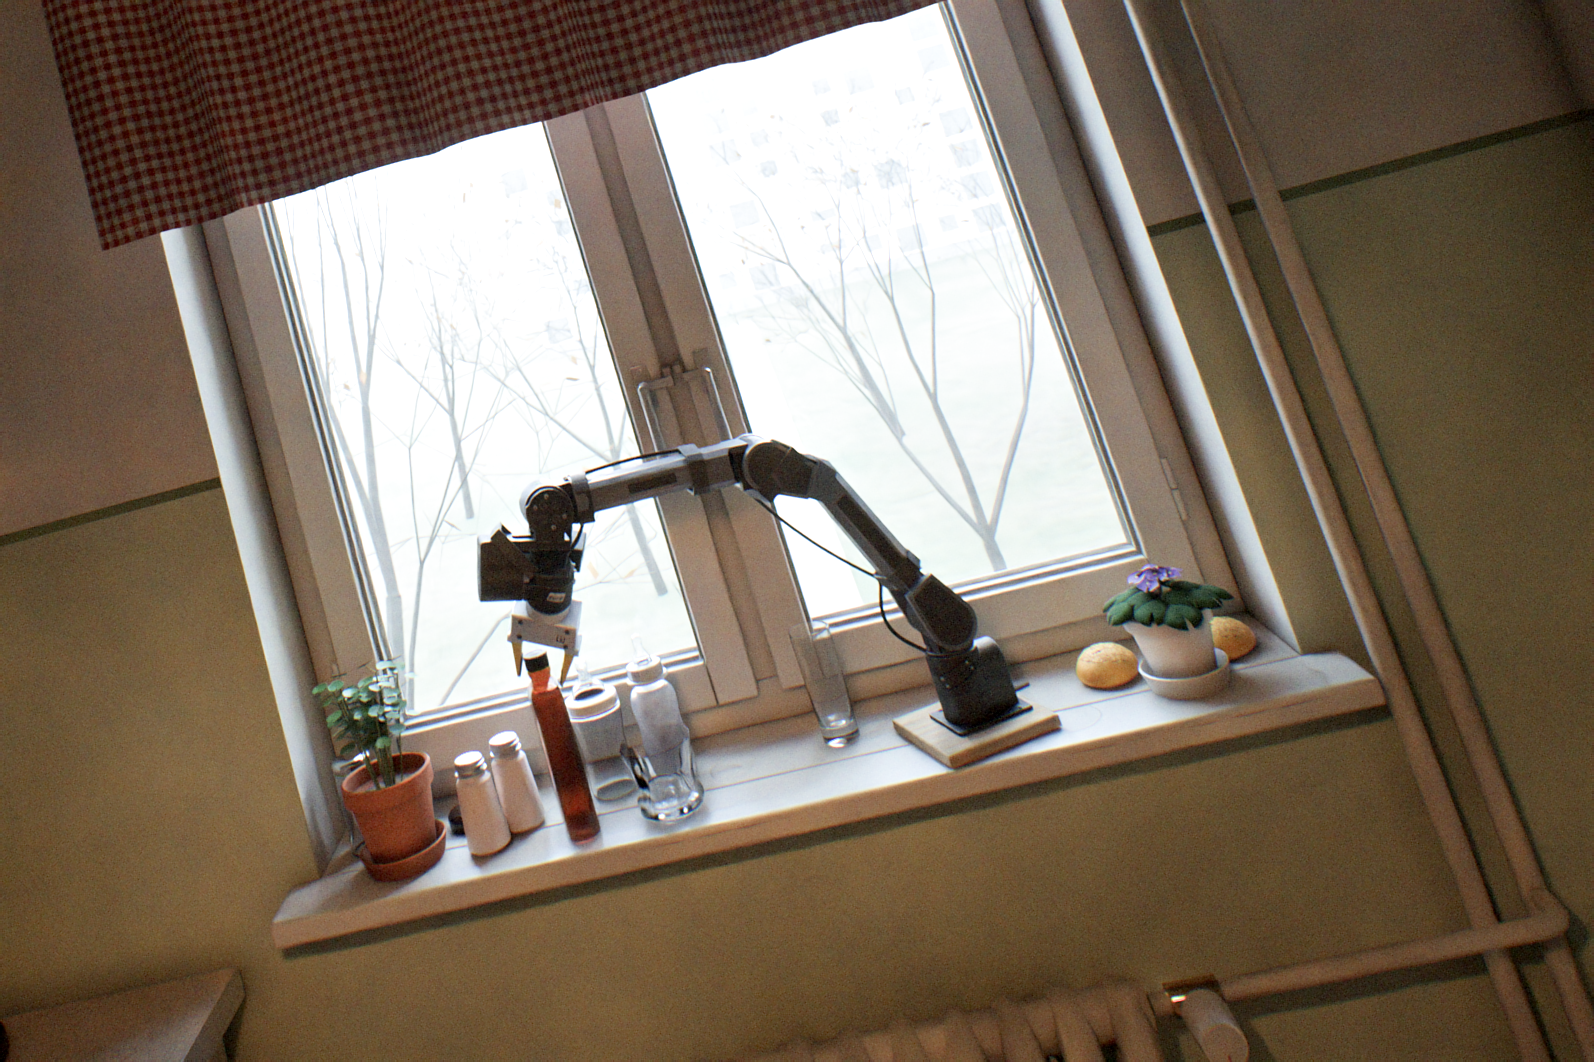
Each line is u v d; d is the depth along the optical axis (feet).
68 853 6.114
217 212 6.129
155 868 6.043
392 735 5.912
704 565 6.251
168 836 6.050
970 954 5.468
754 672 6.235
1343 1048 5.219
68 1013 5.874
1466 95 5.536
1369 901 5.261
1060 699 5.606
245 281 6.767
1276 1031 5.262
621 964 5.679
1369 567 5.395
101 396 6.339
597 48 5.891
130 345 6.345
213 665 6.106
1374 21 5.625
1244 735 5.398
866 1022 5.501
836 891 5.576
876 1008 5.501
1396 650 5.346
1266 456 5.502
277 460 6.714
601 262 6.489
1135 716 5.286
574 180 6.556
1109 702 5.460
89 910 6.069
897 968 5.505
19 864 6.145
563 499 5.493
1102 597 5.961
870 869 5.565
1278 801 5.352
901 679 6.129
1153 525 5.961
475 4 5.931
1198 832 5.385
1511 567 5.314
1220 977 5.314
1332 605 5.401
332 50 5.929
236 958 5.939
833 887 5.580
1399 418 5.439
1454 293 5.459
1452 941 4.873
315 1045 5.842
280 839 5.968
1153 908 5.380
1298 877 5.310
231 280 6.860
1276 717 5.103
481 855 5.696
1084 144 6.169
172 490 6.230
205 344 6.505
